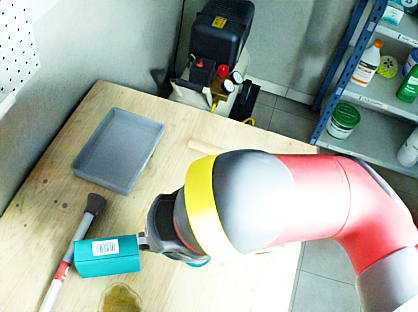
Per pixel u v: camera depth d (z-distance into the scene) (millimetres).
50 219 733
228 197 287
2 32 540
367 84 1729
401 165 1988
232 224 288
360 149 2017
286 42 2081
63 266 653
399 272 285
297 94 2333
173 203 400
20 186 788
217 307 673
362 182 335
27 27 602
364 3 1701
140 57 1306
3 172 706
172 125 929
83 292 654
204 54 1373
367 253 321
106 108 936
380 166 2134
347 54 1891
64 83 847
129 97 969
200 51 1368
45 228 719
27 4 606
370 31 1438
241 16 1360
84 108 927
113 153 851
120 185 803
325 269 1696
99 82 990
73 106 932
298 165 327
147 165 847
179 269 710
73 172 795
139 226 754
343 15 1842
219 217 291
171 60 1729
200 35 1313
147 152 866
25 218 724
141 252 720
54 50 755
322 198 318
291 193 303
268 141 939
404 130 2169
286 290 709
